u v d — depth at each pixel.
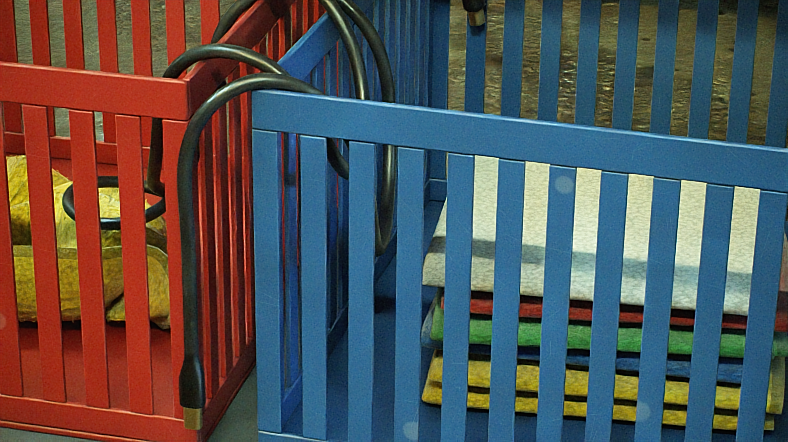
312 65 1.093
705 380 1.005
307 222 1.030
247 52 1.023
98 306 1.083
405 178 1.005
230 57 1.027
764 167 0.951
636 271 1.111
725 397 1.112
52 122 1.457
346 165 1.045
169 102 1.022
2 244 1.082
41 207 1.066
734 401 1.110
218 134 1.080
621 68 1.332
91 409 1.112
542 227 1.160
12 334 1.104
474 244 1.140
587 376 1.129
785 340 1.112
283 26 1.181
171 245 1.057
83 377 1.176
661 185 0.969
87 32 2.359
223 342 1.134
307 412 1.078
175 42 1.407
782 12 1.287
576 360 1.123
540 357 1.026
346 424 1.132
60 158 1.467
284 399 1.123
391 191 1.132
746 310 1.083
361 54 1.108
